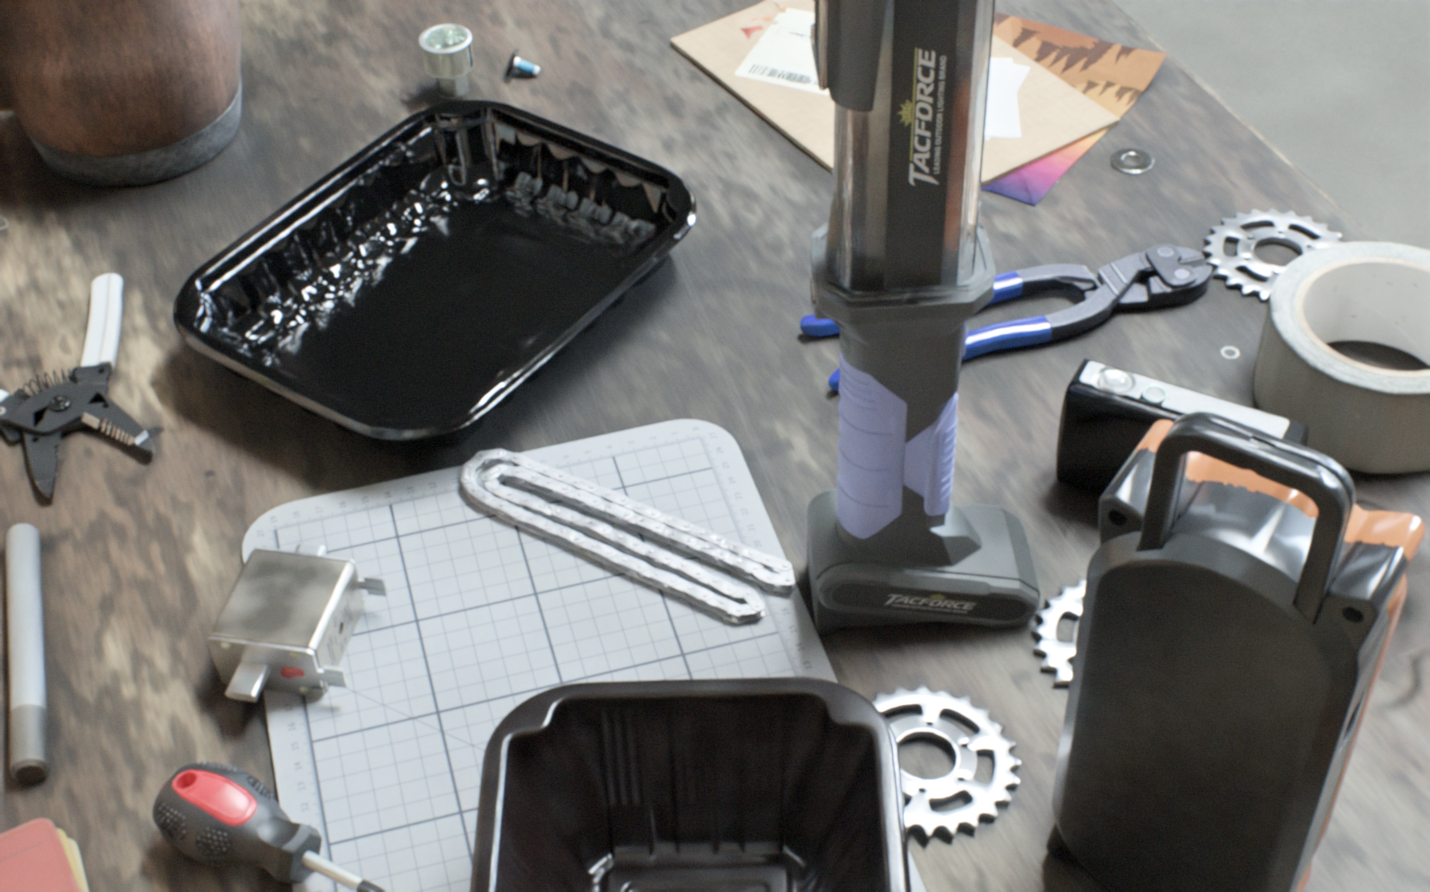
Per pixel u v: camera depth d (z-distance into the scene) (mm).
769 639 793
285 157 1047
